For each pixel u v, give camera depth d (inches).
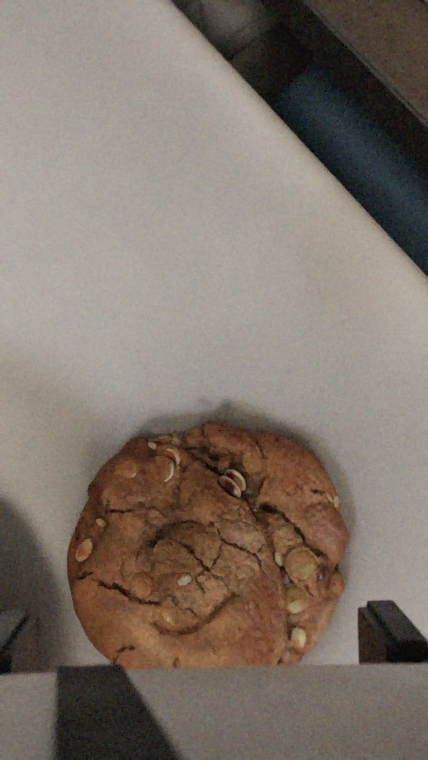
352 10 19.81
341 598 16.82
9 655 7.97
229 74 19.82
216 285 18.59
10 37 20.57
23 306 18.92
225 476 16.60
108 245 19.06
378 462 17.36
